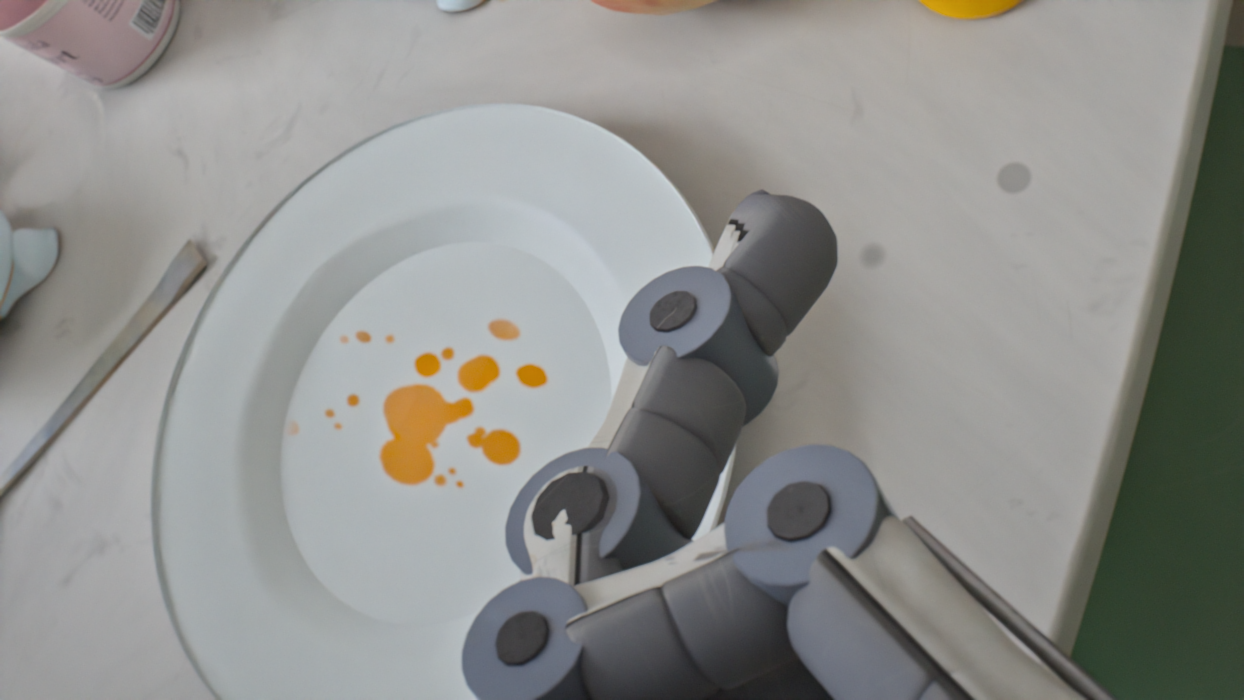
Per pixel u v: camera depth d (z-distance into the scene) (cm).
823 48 36.1
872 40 35.5
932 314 30.2
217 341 38.9
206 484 36.1
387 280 38.4
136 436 40.7
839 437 29.6
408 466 34.2
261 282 39.5
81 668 36.3
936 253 31.0
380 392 36.2
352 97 44.7
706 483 15.8
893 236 31.9
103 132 50.9
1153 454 50.8
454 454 33.8
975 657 10.2
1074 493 26.2
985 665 10.1
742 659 11.9
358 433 35.7
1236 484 48.3
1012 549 26.2
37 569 39.4
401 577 32.4
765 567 11.9
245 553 34.2
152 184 47.5
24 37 47.7
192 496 36.0
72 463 41.4
